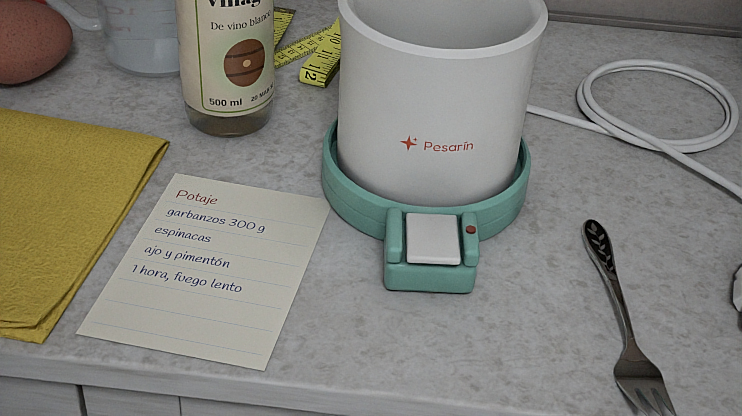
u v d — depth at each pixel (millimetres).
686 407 542
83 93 740
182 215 641
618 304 585
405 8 646
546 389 546
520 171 664
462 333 575
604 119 731
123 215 637
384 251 606
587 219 658
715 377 559
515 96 590
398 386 543
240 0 639
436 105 571
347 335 570
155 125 714
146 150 671
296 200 657
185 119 722
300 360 554
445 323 580
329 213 650
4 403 596
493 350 566
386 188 615
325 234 634
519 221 653
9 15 708
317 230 636
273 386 543
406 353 561
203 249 618
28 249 602
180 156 688
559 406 538
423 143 587
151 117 721
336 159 662
